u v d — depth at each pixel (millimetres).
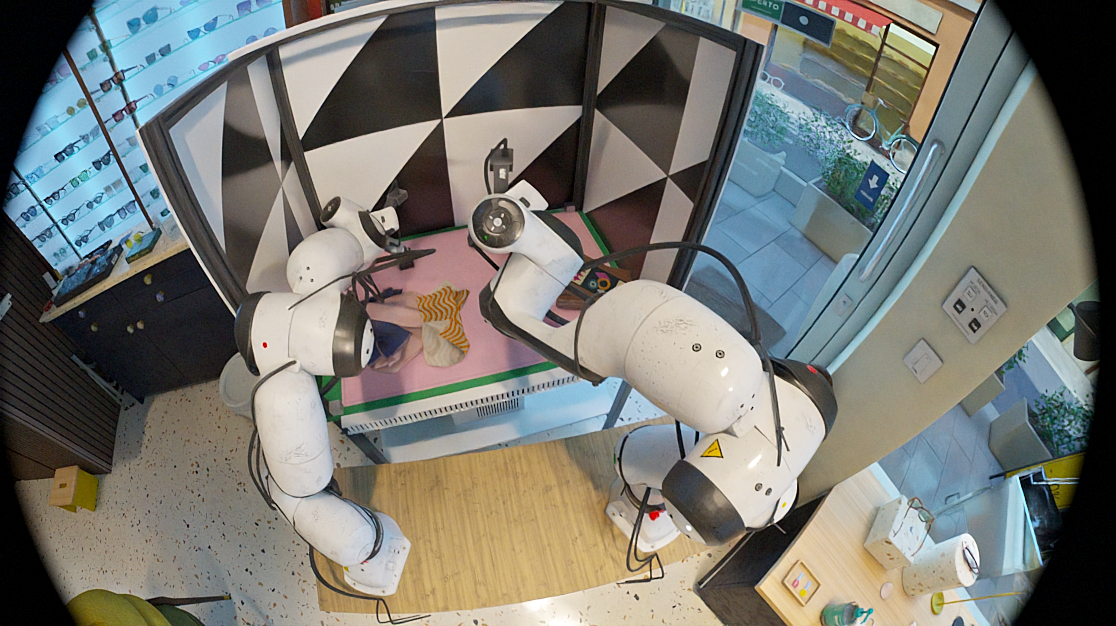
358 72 751
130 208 954
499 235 495
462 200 1184
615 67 844
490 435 1335
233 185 511
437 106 911
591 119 1051
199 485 1228
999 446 1274
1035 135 177
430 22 713
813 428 303
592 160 1146
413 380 901
